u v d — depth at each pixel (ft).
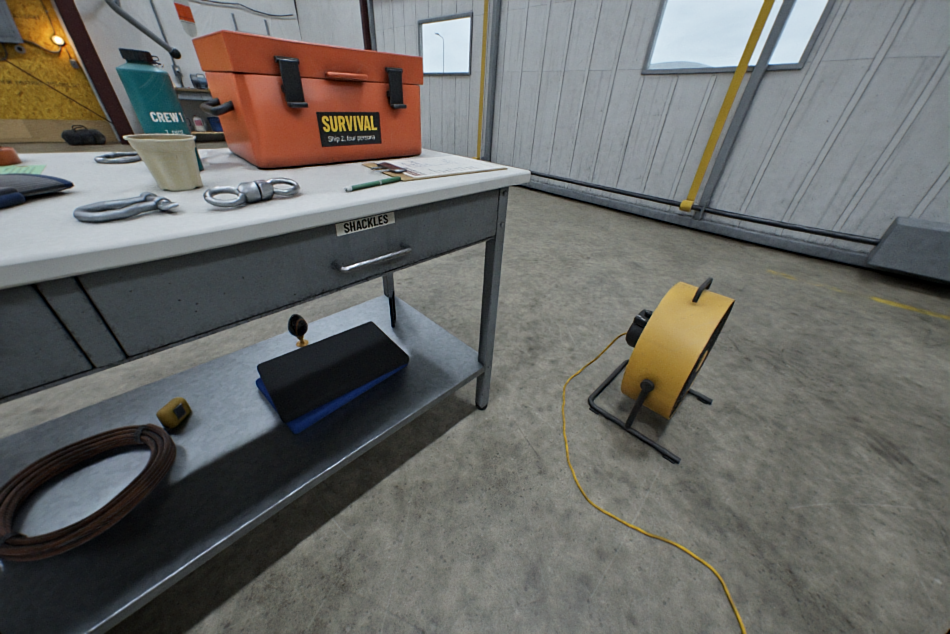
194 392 3.585
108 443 2.983
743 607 2.902
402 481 3.654
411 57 3.019
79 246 1.329
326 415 3.362
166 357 5.151
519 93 14.281
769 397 4.939
